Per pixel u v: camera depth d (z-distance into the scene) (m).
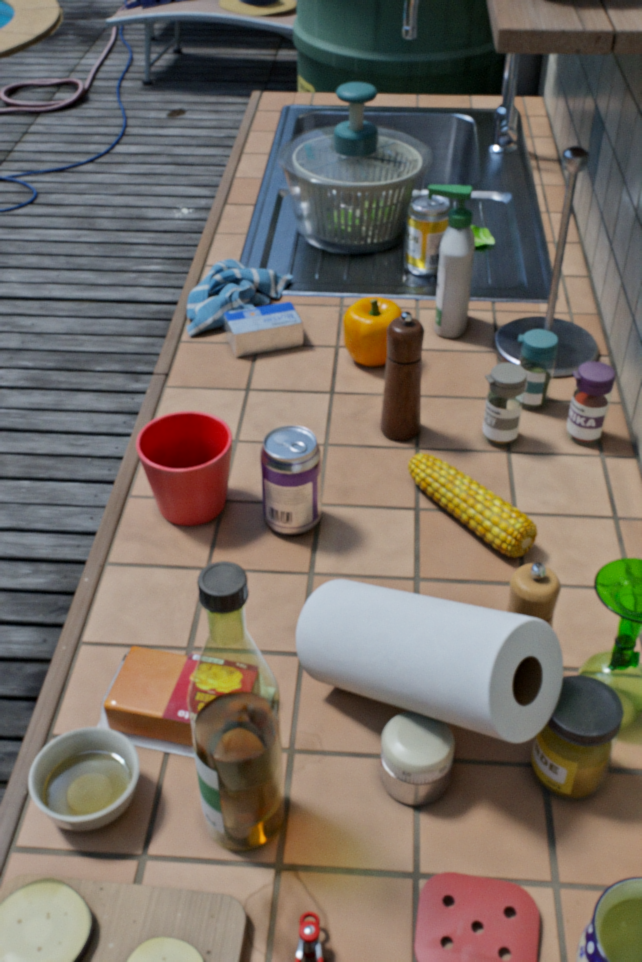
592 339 1.428
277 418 1.313
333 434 1.286
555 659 0.834
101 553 1.124
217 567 0.696
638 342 1.270
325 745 0.930
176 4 4.773
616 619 1.044
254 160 1.945
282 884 0.828
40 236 3.680
